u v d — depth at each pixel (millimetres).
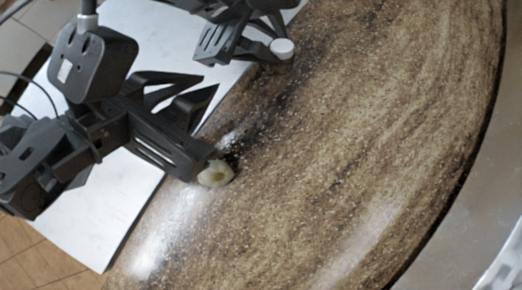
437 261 270
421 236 393
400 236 395
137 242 405
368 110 424
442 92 425
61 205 513
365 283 385
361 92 428
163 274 397
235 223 406
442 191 402
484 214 248
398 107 423
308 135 421
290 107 428
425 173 407
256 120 426
